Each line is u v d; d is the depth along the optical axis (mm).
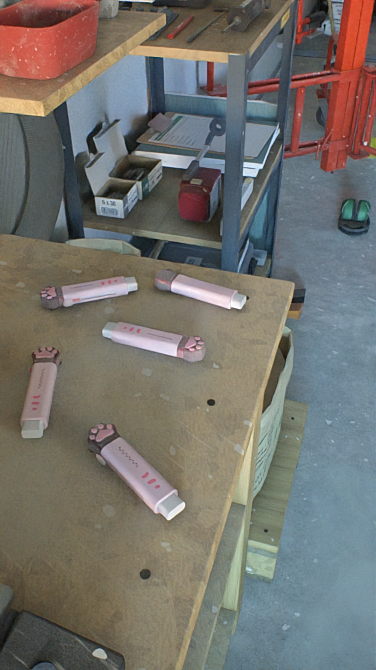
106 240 1292
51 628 375
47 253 777
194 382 597
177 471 515
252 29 1201
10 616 380
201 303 694
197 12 1311
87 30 781
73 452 531
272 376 1231
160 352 623
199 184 1339
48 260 765
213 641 1085
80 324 667
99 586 438
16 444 538
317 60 4047
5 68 747
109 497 495
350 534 1357
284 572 1289
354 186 2649
